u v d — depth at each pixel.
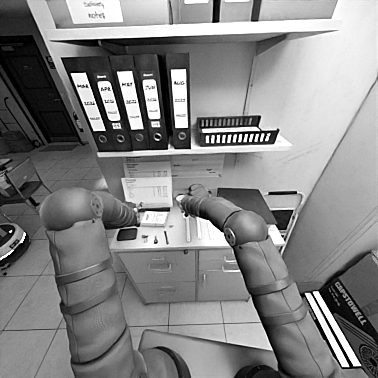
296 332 0.274
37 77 3.679
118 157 1.060
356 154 0.919
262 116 0.917
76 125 4.181
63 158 3.814
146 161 1.041
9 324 1.373
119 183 1.193
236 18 0.486
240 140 0.755
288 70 0.786
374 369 0.984
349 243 0.994
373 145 0.833
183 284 1.180
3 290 1.584
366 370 1.031
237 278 1.133
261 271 0.313
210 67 0.772
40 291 1.568
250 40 0.664
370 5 0.656
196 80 0.804
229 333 1.288
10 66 3.549
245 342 1.244
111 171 1.127
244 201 1.008
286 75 0.798
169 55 0.518
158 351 0.419
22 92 3.860
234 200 1.010
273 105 0.883
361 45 0.733
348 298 1.134
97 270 0.289
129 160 1.037
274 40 0.582
